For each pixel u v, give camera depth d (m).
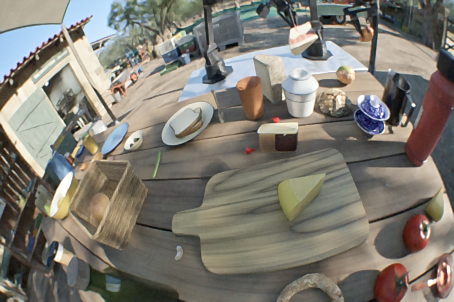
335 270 0.194
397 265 0.115
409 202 0.179
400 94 0.236
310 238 0.232
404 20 2.530
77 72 3.203
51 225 0.529
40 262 0.979
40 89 2.017
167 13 7.994
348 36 2.655
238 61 1.008
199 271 0.271
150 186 0.456
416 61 1.416
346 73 0.419
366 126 0.312
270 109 0.499
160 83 3.770
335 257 0.207
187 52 3.994
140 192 0.407
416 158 0.198
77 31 2.848
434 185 0.149
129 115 3.189
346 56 0.701
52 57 2.236
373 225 0.203
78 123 4.961
